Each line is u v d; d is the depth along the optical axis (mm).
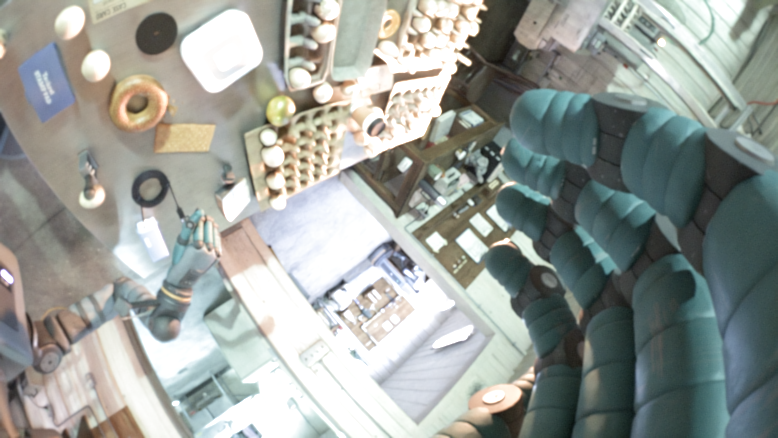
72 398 835
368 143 874
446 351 4105
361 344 5904
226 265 1817
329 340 1745
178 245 348
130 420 989
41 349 188
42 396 653
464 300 2166
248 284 1799
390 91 783
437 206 2645
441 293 7083
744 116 572
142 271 546
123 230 427
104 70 190
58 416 668
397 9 526
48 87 138
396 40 616
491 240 2567
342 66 562
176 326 365
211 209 619
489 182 2771
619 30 1046
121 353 1228
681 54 1373
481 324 2151
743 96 761
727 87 615
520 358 2006
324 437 4253
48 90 140
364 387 1629
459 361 3191
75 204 290
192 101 381
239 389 4637
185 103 373
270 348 1740
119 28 188
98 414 898
